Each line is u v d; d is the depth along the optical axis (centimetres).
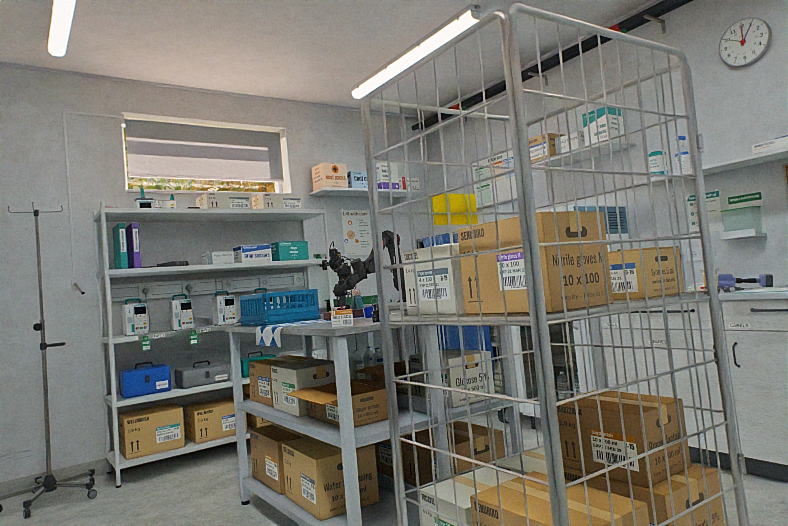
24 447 364.7
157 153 432.4
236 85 448.9
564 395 398.3
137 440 365.2
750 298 272.0
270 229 471.2
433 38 383.0
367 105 192.2
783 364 263.9
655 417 169.0
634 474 166.2
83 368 386.5
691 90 181.3
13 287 369.4
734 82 333.6
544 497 162.4
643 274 157.8
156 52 380.3
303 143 496.4
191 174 445.0
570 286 146.9
